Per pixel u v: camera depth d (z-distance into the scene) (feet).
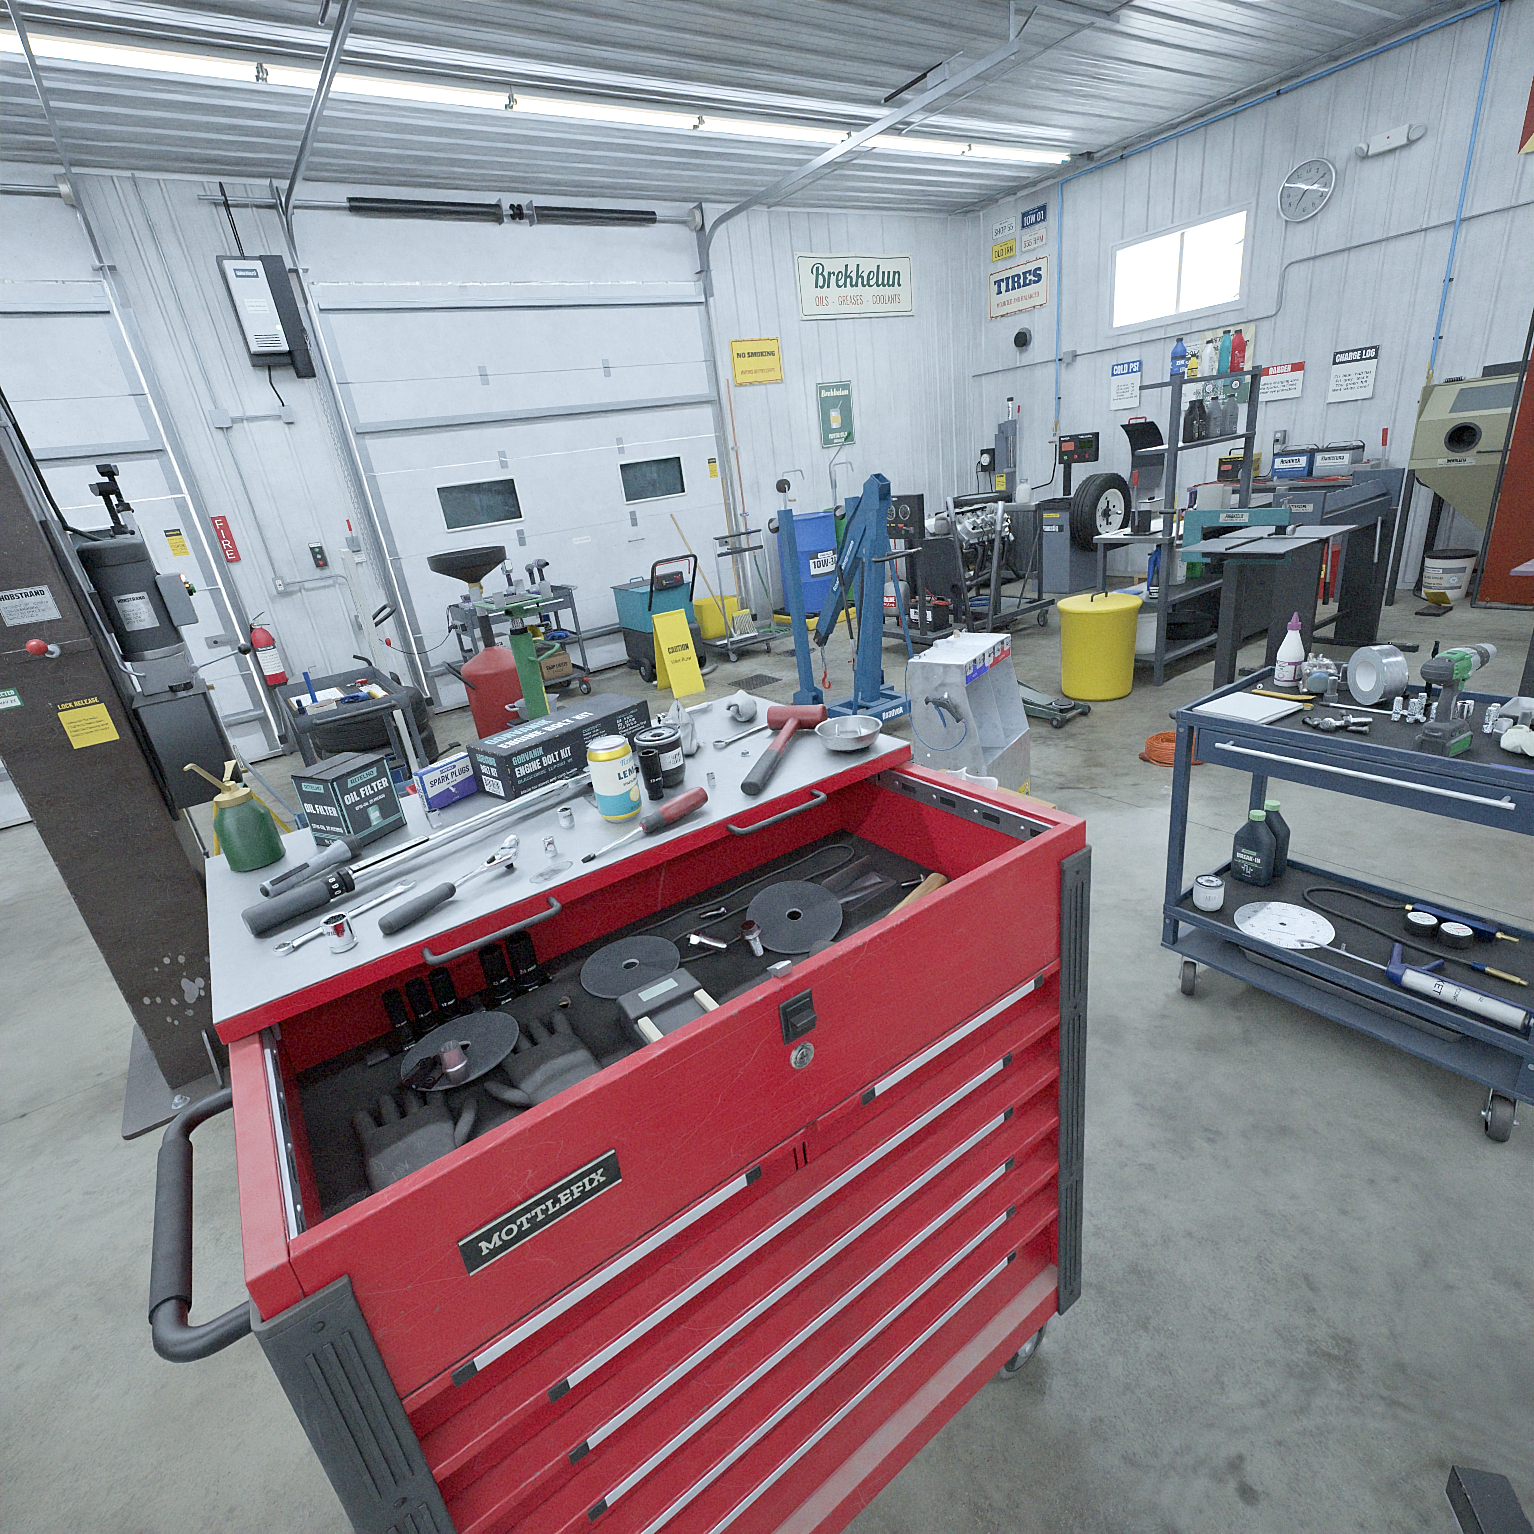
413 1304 2.252
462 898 3.426
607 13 12.693
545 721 4.735
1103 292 24.720
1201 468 23.935
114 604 7.630
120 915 7.758
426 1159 2.890
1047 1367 4.969
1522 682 9.886
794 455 25.981
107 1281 6.426
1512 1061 6.030
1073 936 3.739
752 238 23.445
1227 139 21.045
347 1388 2.163
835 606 15.618
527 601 12.412
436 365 19.485
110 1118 8.198
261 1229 2.115
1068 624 15.677
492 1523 2.598
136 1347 5.879
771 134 17.660
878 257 25.975
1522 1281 5.120
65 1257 6.695
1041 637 20.959
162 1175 2.786
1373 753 5.827
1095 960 8.499
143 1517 4.882
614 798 3.874
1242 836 7.817
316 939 3.261
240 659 18.642
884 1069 3.212
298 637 19.407
